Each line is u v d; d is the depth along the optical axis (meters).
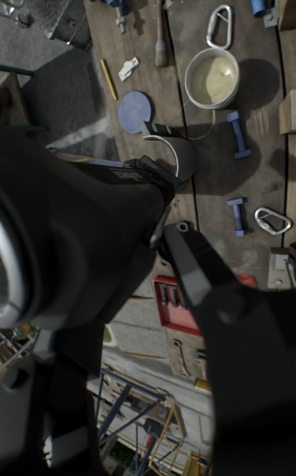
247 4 0.326
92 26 0.497
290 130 0.311
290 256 0.417
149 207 0.068
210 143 0.509
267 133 0.434
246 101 0.425
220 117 0.469
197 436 3.511
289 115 0.304
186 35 0.413
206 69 0.388
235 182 0.522
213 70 0.385
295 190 0.457
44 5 0.918
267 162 0.462
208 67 0.384
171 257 0.051
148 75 0.500
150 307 2.184
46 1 0.900
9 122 1.683
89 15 0.484
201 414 2.846
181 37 0.420
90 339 0.057
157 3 0.390
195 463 4.489
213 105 0.383
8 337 4.561
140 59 0.489
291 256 0.416
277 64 0.360
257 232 0.550
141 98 0.529
